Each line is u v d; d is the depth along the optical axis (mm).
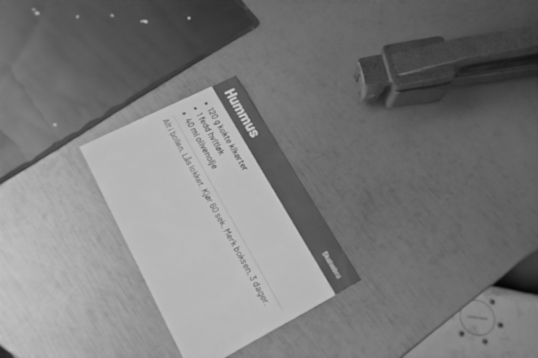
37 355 324
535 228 363
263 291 341
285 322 335
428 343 848
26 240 347
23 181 360
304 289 342
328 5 415
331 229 357
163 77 388
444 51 360
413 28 412
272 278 344
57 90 382
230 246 349
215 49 398
